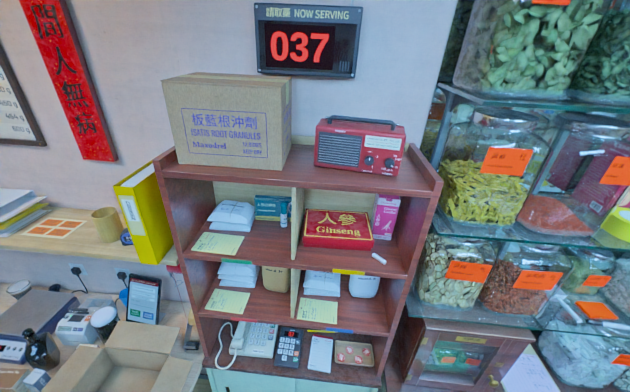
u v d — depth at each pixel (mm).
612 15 552
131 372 1130
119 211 1179
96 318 1174
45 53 854
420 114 866
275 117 673
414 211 801
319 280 1081
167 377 1004
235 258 854
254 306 1042
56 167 1095
